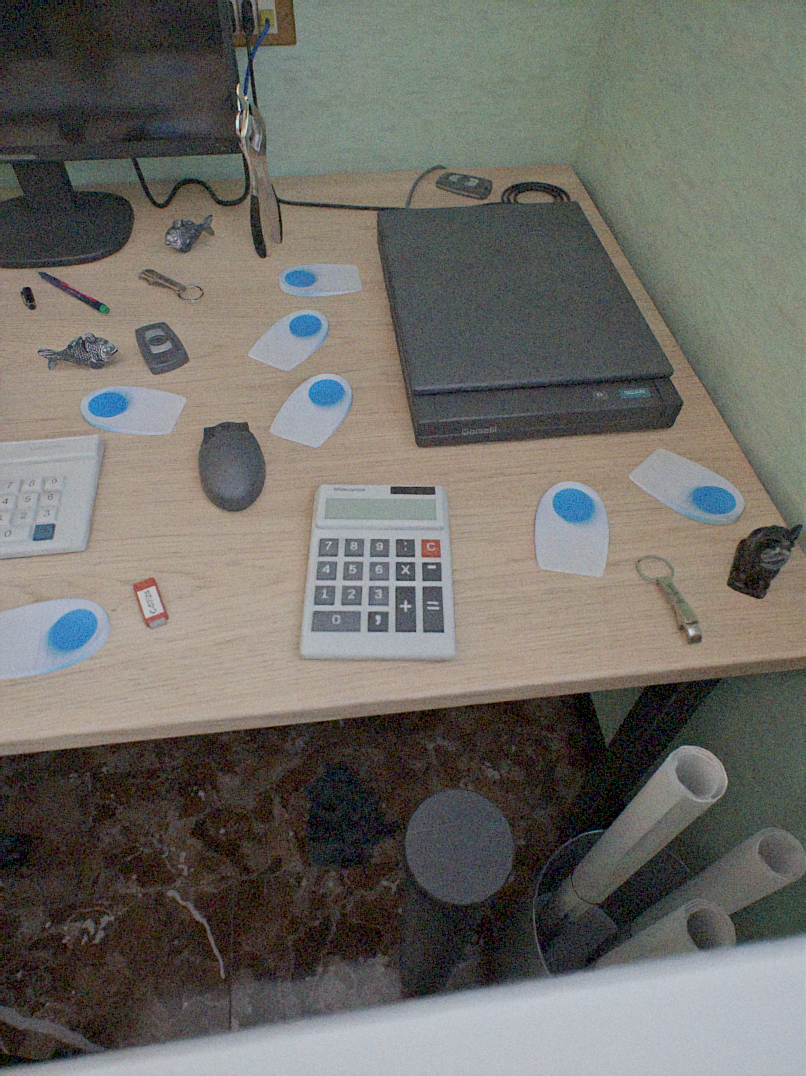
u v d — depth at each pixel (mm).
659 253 859
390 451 679
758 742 739
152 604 558
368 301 836
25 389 730
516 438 682
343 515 598
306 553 601
